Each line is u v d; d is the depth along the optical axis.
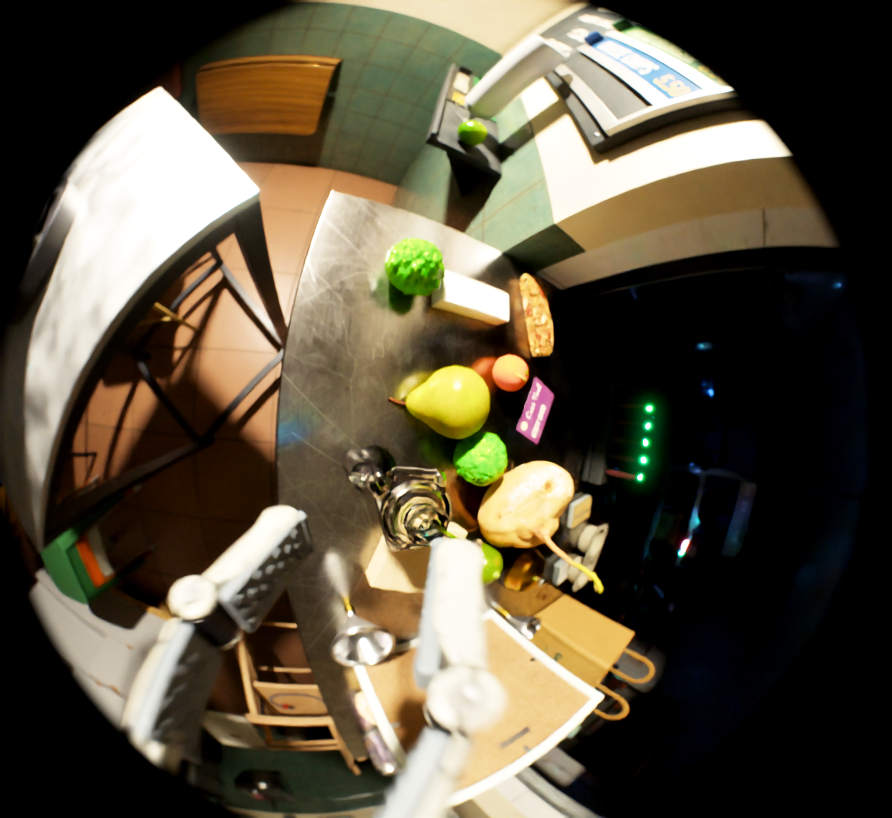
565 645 0.376
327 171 0.898
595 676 0.279
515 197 0.275
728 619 1.083
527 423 0.341
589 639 0.363
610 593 2.620
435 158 0.600
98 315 0.069
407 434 0.259
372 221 0.217
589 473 0.478
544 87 0.149
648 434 3.382
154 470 0.368
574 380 0.455
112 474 0.511
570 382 0.392
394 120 0.602
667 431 4.412
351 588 0.237
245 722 0.229
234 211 0.134
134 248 0.077
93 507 0.130
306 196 0.883
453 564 0.050
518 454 0.339
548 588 0.499
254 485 0.938
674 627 1.499
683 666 0.905
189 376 0.755
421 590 0.250
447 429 0.221
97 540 0.253
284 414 0.200
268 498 0.972
